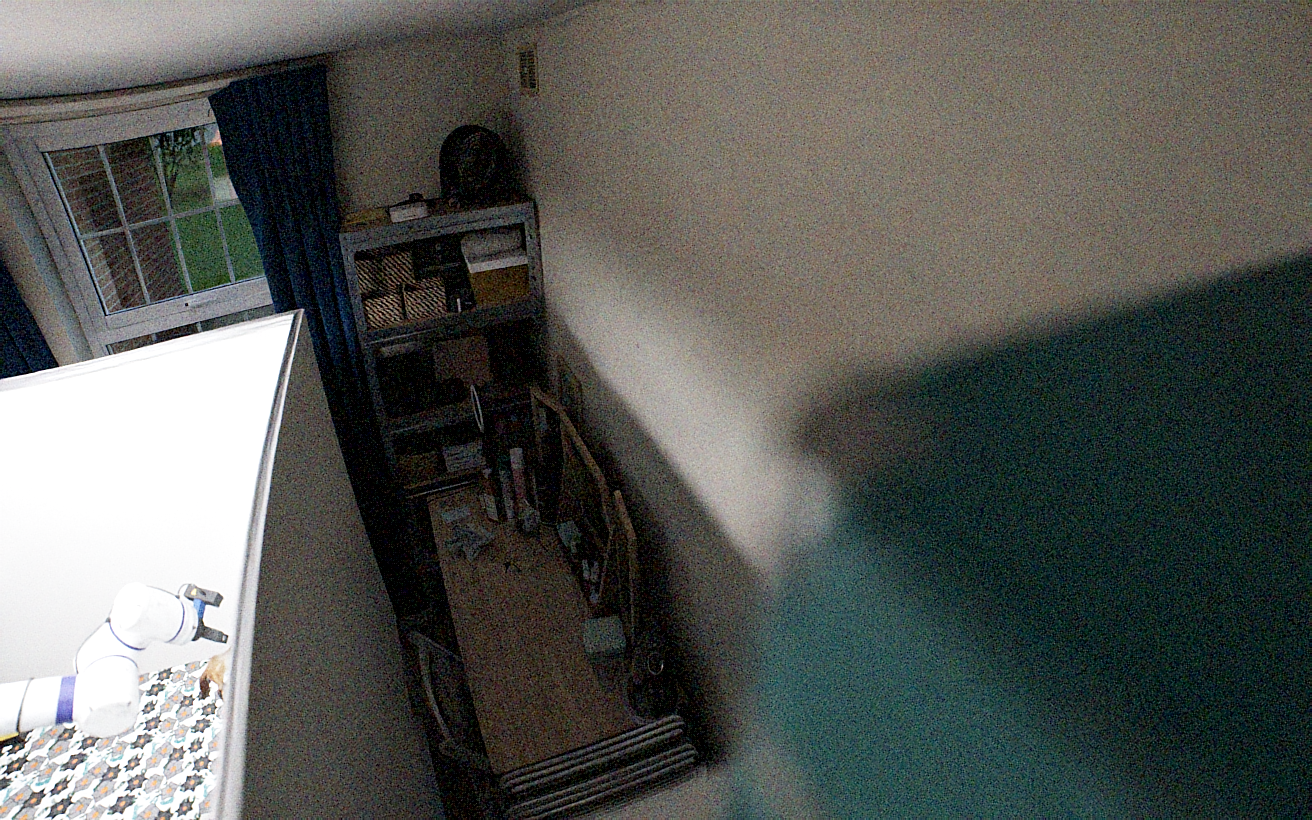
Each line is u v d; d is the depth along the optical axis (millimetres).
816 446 99
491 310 2255
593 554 2103
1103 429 101
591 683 1673
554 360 2393
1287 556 69
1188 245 356
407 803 1067
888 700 78
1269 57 290
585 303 1846
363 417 2540
